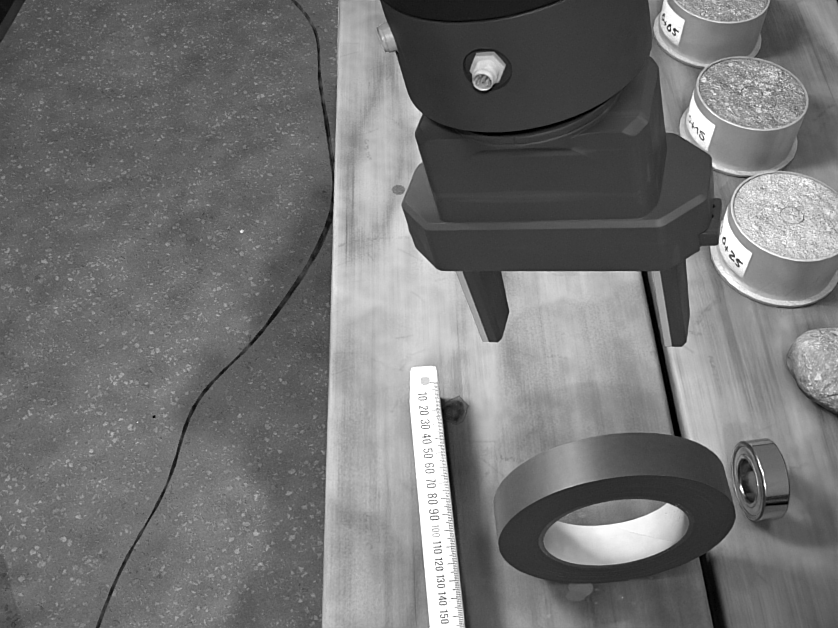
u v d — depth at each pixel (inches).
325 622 23.41
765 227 28.46
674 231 15.29
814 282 28.56
